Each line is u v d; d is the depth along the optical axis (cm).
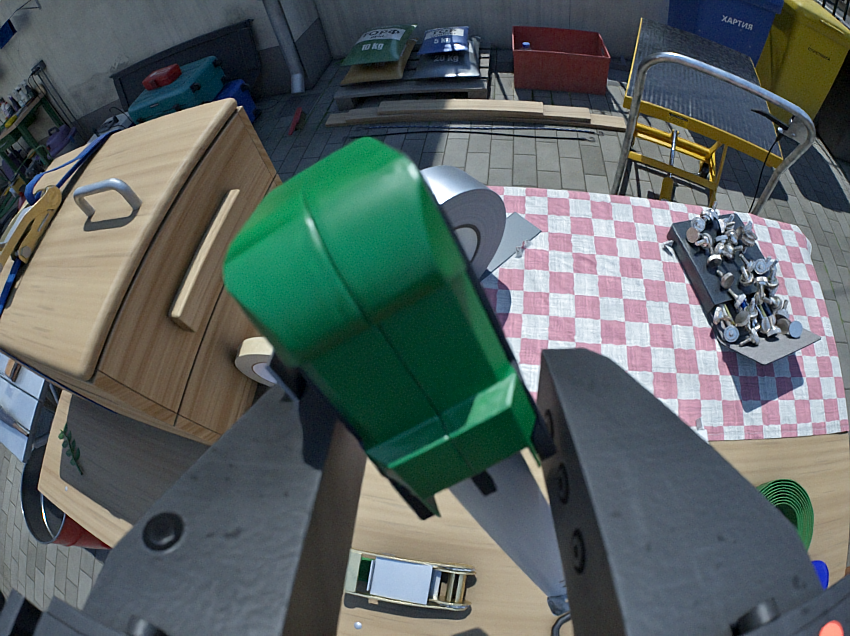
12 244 26.8
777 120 52.3
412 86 189.5
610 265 47.4
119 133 37.8
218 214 34.5
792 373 36.2
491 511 8.8
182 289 30.8
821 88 117.6
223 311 37.7
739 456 33.8
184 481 6.1
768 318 36.4
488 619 31.2
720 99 81.5
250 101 206.5
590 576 5.0
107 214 28.9
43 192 30.1
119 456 44.3
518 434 6.5
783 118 149.2
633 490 5.4
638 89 69.5
